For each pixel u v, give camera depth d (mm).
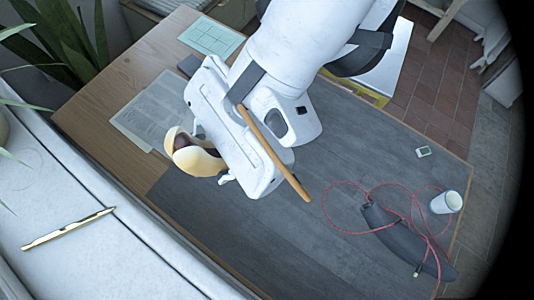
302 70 263
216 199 601
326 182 618
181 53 806
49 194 352
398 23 902
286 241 559
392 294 503
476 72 1695
